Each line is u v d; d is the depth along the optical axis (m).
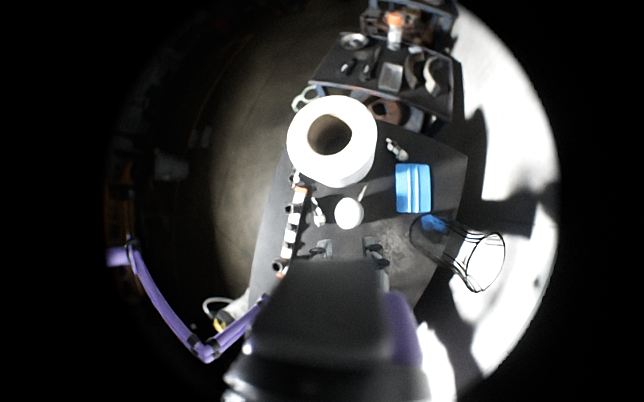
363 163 0.217
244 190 1.599
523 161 0.129
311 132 0.252
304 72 1.456
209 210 1.784
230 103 1.763
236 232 1.629
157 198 2.710
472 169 0.359
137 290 1.922
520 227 0.125
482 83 0.262
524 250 0.099
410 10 0.798
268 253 0.375
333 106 0.228
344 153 0.222
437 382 0.104
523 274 0.083
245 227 1.589
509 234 0.153
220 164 1.734
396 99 0.467
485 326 0.111
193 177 1.946
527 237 0.100
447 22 0.337
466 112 0.420
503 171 0.203
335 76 0.535
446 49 0.613
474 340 0.113
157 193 2.717
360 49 0.507
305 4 1.574
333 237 0.334
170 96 3.334
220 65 2.047
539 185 0.082
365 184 0.319
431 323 0.276
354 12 1.299
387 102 0.882
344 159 0.222
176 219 2.166
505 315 0.081
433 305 0.317
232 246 1.651
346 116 0.223
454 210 0.269
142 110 2.983
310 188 0.348
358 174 0.254
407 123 0.936
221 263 1.723
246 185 1.592
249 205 1.575
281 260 0.326
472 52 0.263
